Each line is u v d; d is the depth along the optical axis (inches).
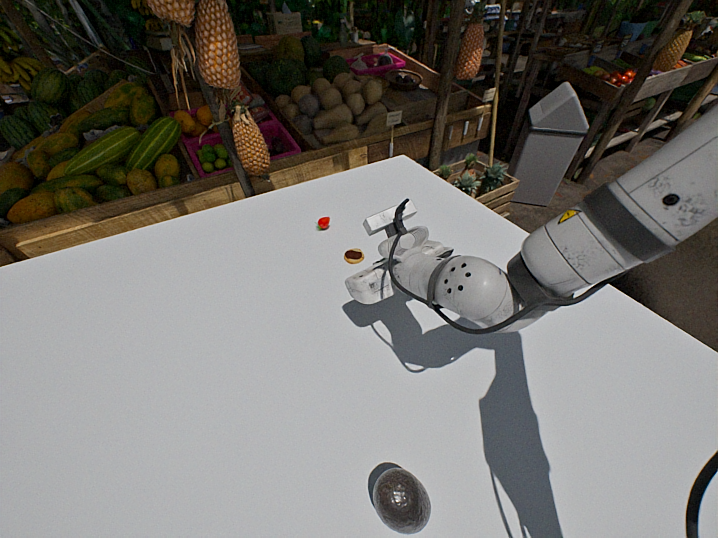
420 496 13.95
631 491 15.94
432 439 18.03
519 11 267.64
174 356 22.63
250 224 34.97
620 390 19.81
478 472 16.75
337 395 20.12
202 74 37.34
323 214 36.04
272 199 38.93
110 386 21.06
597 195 9.11
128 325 24.87
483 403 19.47
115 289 27.94
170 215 50.10
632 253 8.56
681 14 70.82
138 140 51.06
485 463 17.05
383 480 14.24
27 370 22.15
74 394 20.71
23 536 15.34
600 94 89.01
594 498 15.77
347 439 18.16
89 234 45.52
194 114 66.61
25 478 17.18
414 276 16.27
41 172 52.48
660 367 20.88
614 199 8.55
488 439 17.94
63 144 55.43
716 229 47.43
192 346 23.22
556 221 10.15
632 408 18.97
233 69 37.31
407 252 17.86
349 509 15.74
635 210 8.24
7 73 75.33
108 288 28.06
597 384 20.15
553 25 266.35
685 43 71.47
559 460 17.05
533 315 11.74
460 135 75.43
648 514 15.24
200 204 51.61
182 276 28.94
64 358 22.79
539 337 22.90
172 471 17.22
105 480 17.00
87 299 27.13
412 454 17.49
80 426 19.16
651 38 112.17
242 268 29.52
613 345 22.22
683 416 18.54
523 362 21.45
